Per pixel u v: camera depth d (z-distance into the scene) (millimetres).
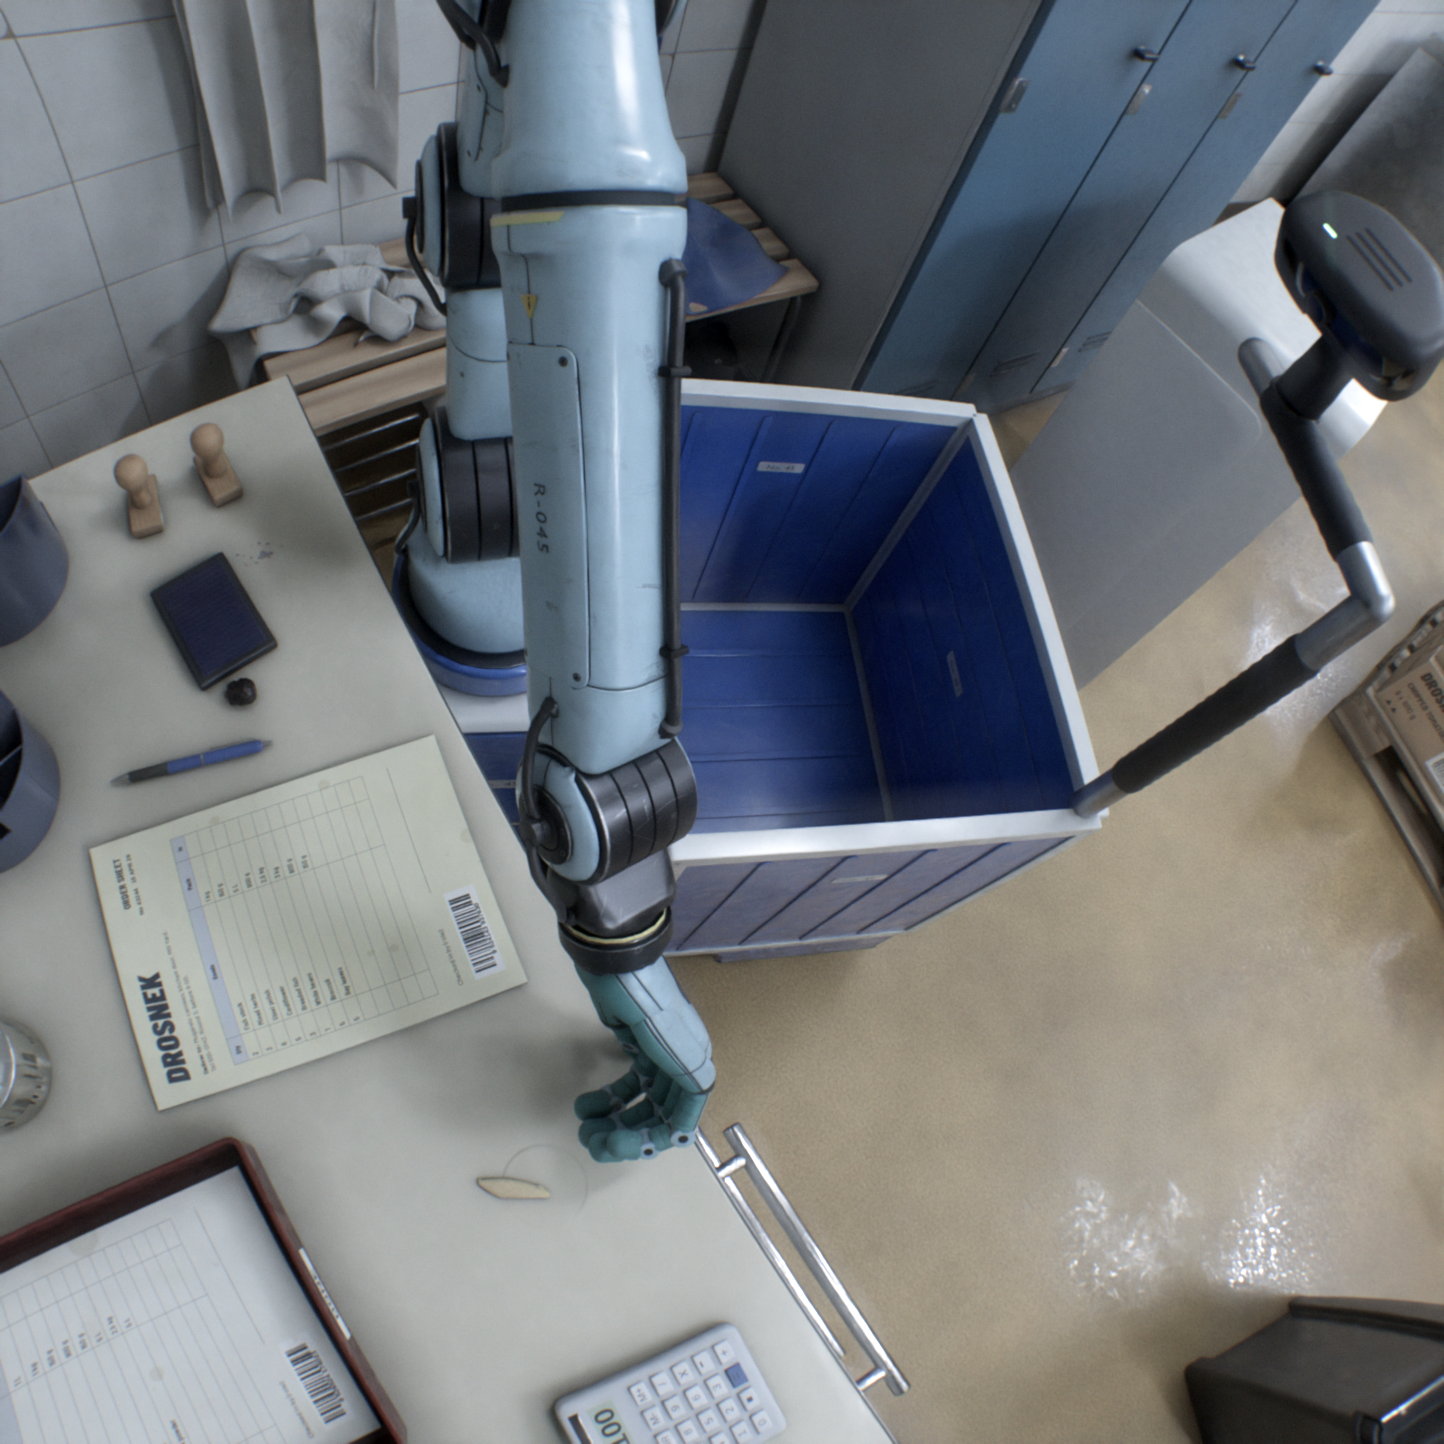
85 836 659
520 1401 564
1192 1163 1499
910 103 1216
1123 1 981
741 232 1530
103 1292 514
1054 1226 1409
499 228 356
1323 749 1980
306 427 858
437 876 708
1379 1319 1219
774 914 1126
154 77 971
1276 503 1242
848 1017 1497
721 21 1385
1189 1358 1340
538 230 344
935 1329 1302
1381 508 2473
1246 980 1680
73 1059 589
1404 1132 1611
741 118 1539
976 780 1189
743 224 1603
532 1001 692
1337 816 1908
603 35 324
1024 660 1075
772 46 1379
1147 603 1543
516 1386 568
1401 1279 1471
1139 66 1123
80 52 894
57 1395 480
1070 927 1647
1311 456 611
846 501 1305
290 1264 562
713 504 1278
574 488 396
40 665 704
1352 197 491
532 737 459
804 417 1132
